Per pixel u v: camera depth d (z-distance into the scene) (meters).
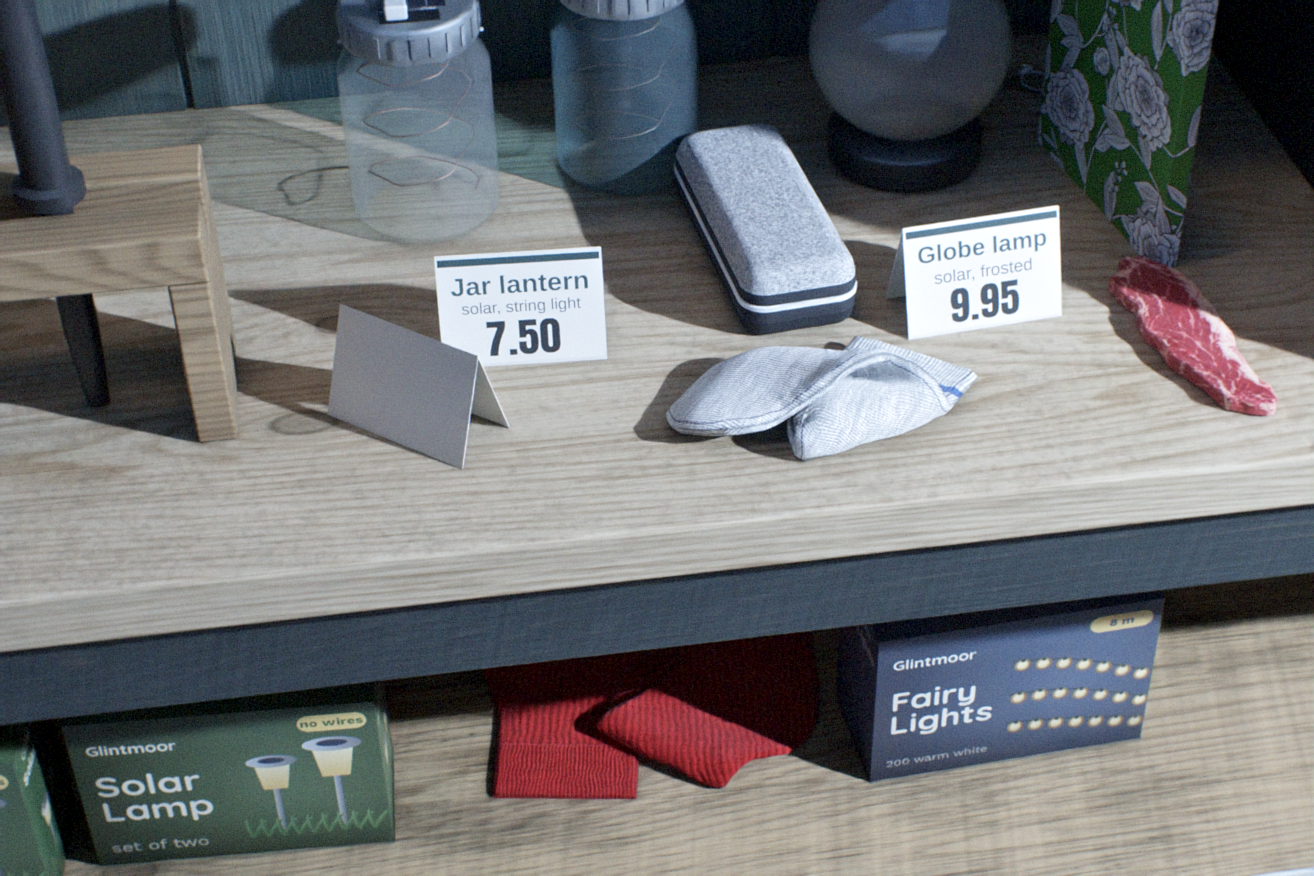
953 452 1.129
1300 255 1.259
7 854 1.336
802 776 1.438
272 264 1.270
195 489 1.117
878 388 1.126
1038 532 1.127
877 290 1.240
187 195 1.113
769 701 1.480
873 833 1.400
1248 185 1.316
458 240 1.286
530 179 1.335
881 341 1.203
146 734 1.319
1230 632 1.534
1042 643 1.380
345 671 1.147
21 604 1.059
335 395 1.155
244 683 1.142
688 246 1.277
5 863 1.341
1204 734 1.460
